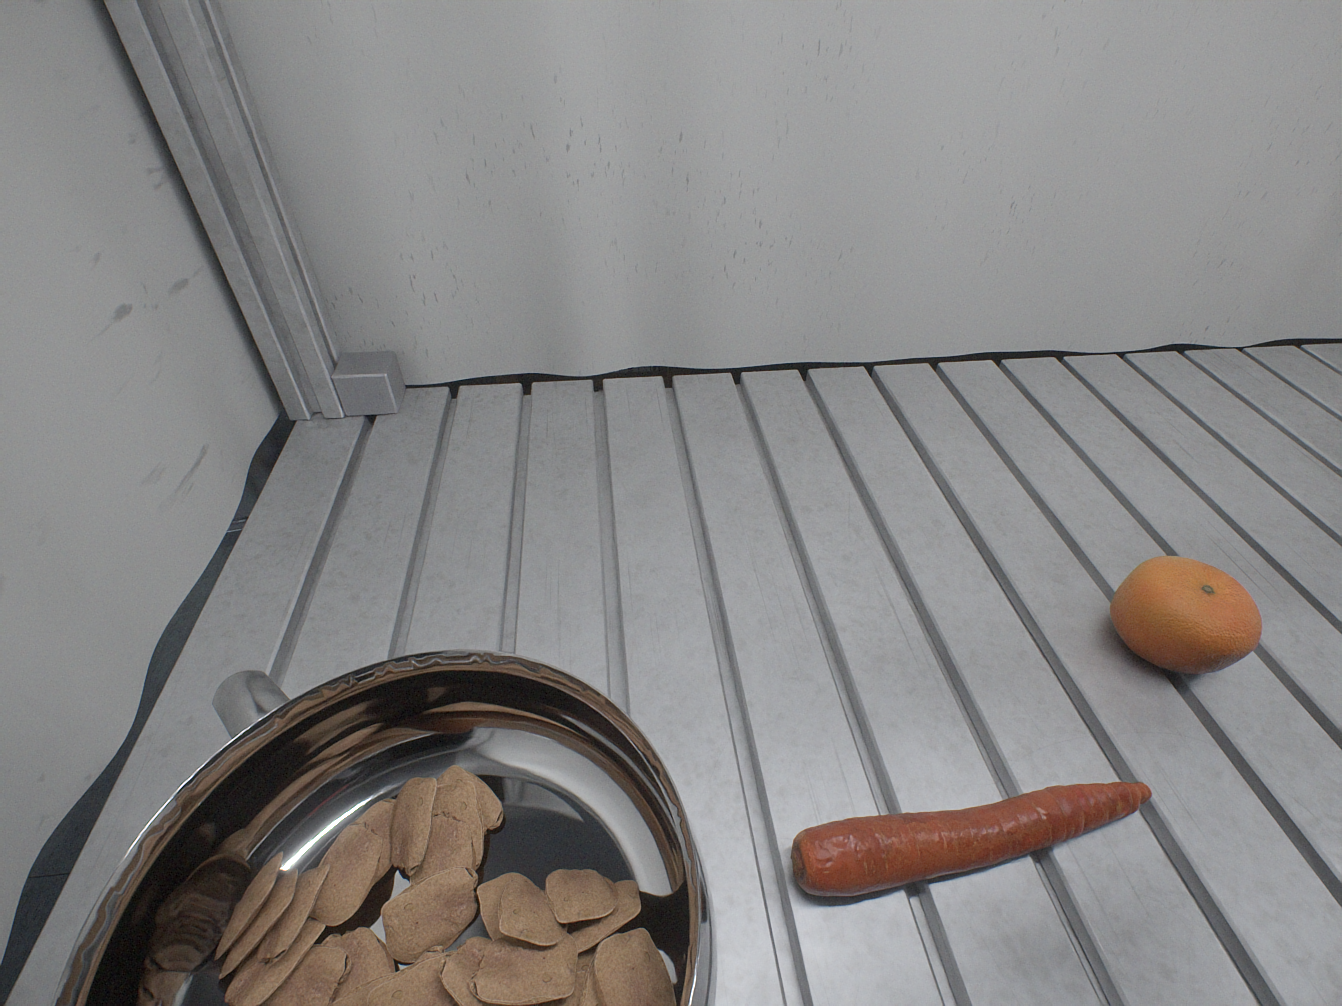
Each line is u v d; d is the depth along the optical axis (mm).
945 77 447
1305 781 315
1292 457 498
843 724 333
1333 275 591
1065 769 318
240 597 387
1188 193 516
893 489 465
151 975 236
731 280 527
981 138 480
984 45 440
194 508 394
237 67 389
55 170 310
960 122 469
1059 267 555
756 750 323
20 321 285
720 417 525
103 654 317
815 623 380
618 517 440
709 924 224
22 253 287
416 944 255
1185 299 588
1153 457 496
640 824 290
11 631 266
